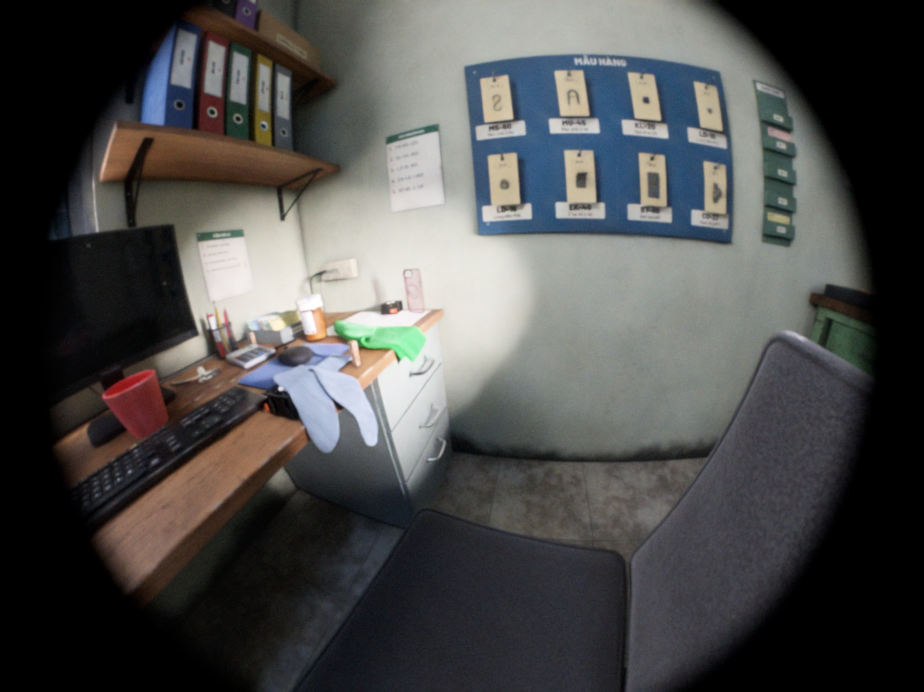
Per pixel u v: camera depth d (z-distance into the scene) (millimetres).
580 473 979
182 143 313
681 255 653
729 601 82
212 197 580
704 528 156
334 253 996
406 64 643
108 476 135
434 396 880
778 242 492
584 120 583
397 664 189
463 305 930
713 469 180
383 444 612
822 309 435
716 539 132
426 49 606
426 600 290
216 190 588
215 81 307
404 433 654
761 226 507
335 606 512
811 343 94
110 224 290
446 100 675
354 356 481
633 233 677
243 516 667
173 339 407
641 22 381
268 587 521
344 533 780
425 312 860
